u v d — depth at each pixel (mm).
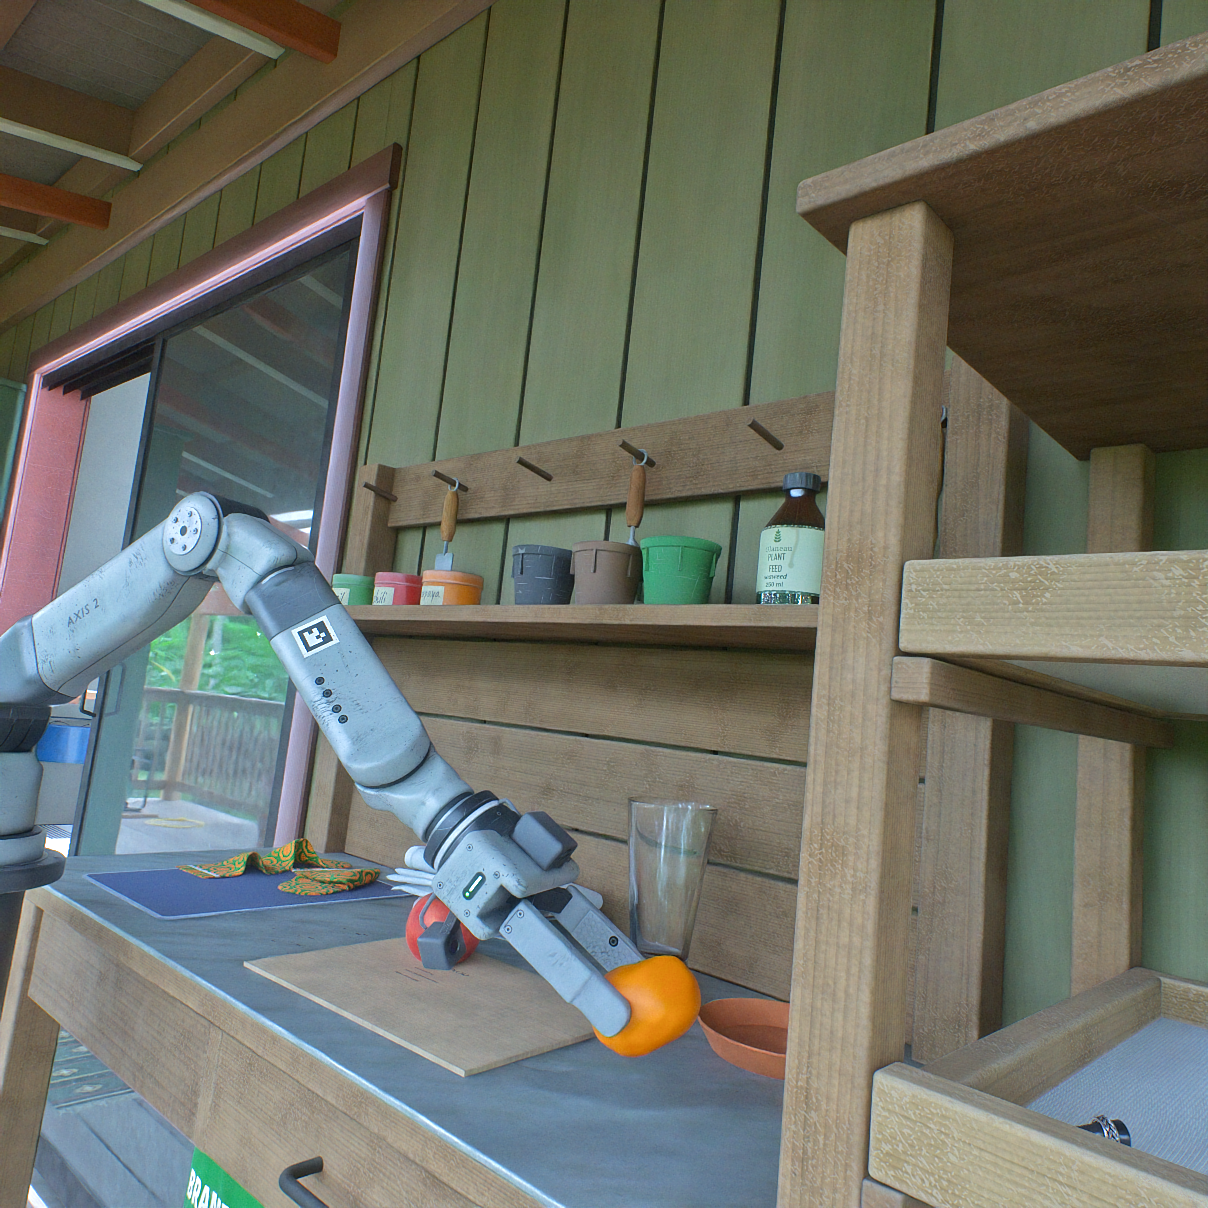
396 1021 722
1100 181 423
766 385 1062
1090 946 717
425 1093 610
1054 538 823
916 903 830
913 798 434
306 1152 700
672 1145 574
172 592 790
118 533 4170
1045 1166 346
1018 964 789
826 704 436
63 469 3102
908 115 994
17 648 855
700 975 959
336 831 1433
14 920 890
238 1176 756
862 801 417
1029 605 379
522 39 1503
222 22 2031
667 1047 741
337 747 652
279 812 1604
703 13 1230
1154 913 730
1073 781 782
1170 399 659
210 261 2195
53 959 1093
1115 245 473
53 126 2532
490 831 595
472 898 566
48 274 3041
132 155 2651
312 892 1125
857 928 409
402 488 1489
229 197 2228
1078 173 418
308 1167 676
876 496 436
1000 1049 463
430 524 1439
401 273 1645
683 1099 644
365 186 1741
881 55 1029
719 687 1011
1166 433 726
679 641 1023
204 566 753
